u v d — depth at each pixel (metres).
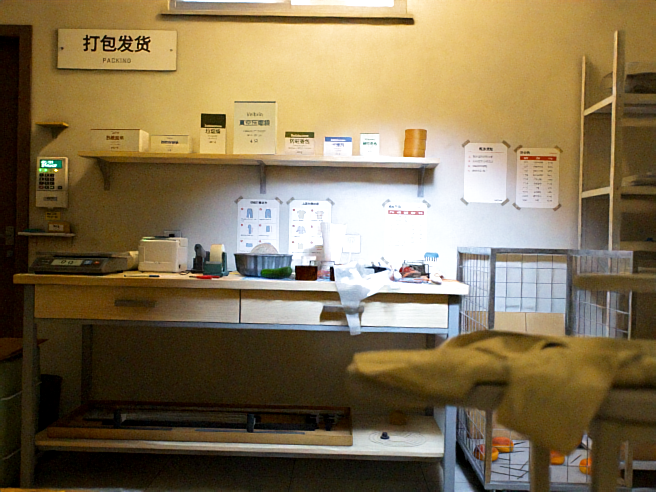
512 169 3.432
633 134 3.418
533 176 3.429
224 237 3.465
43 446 2.825
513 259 3.435
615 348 1.231
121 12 3.468
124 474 3.071
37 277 2.730
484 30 3.430
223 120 3.298
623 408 0.943
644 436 0.945
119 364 3.481
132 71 3.469
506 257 3.436
